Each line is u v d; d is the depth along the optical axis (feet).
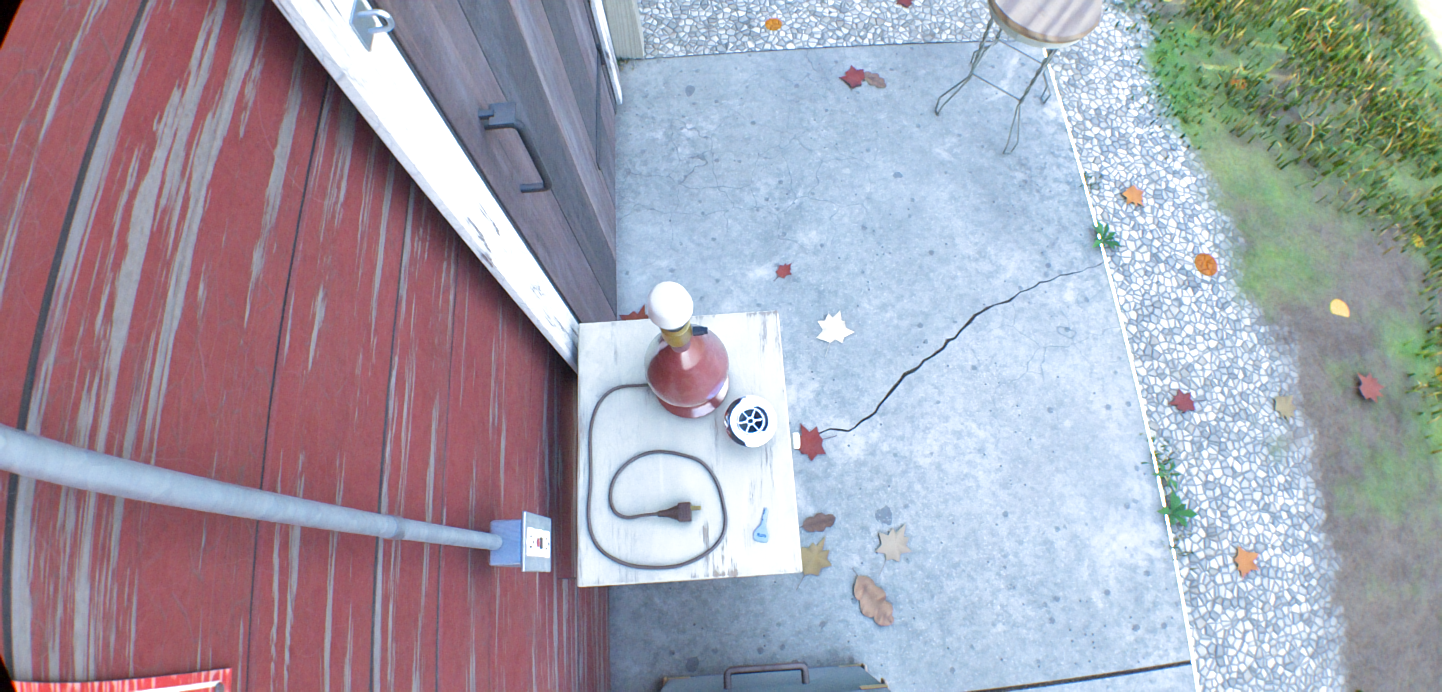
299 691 1.525
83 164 1.033
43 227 0.937
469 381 2.812
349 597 1.801
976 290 6.133
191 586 1.224
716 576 3.525
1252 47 7.003
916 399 5.822
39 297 0.929
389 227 2.201
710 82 6.909
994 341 5.977
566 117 4.540
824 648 5.208
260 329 1.521
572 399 4.585
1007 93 6.147
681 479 3.686
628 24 6.566
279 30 1.615
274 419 1.555
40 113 0.915
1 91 0.814
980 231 6.322
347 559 1.813
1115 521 5.463
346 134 1.945
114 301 1.095
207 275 1.349
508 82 3.276
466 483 2.701
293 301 1.660
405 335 2.274
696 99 6.844
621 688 5.137
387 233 2.186
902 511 5.528
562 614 3.972
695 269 6.245
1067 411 5.765
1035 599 5.287
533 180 3.639
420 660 2.176
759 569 3.532
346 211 1.936
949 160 6.571
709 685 4.663
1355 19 7.219
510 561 2.584
